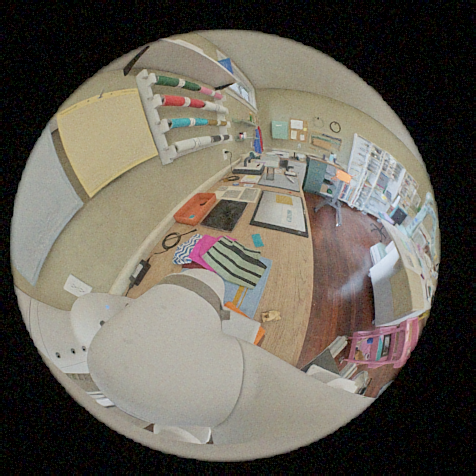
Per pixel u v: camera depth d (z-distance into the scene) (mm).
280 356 190
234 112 771
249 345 57
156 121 245
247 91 904
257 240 436
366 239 1172
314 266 1177
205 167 737
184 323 50
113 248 329
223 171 941
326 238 1389
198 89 273
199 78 223
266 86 818
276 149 2004
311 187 2106
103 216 264
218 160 856
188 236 509
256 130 1436
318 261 1204
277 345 212
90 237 229
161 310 50
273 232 451
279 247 402
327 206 1868
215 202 660
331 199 1858
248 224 500
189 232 518
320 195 2158
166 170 466
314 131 1288
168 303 57
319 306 882
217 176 875
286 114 1303
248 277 336
